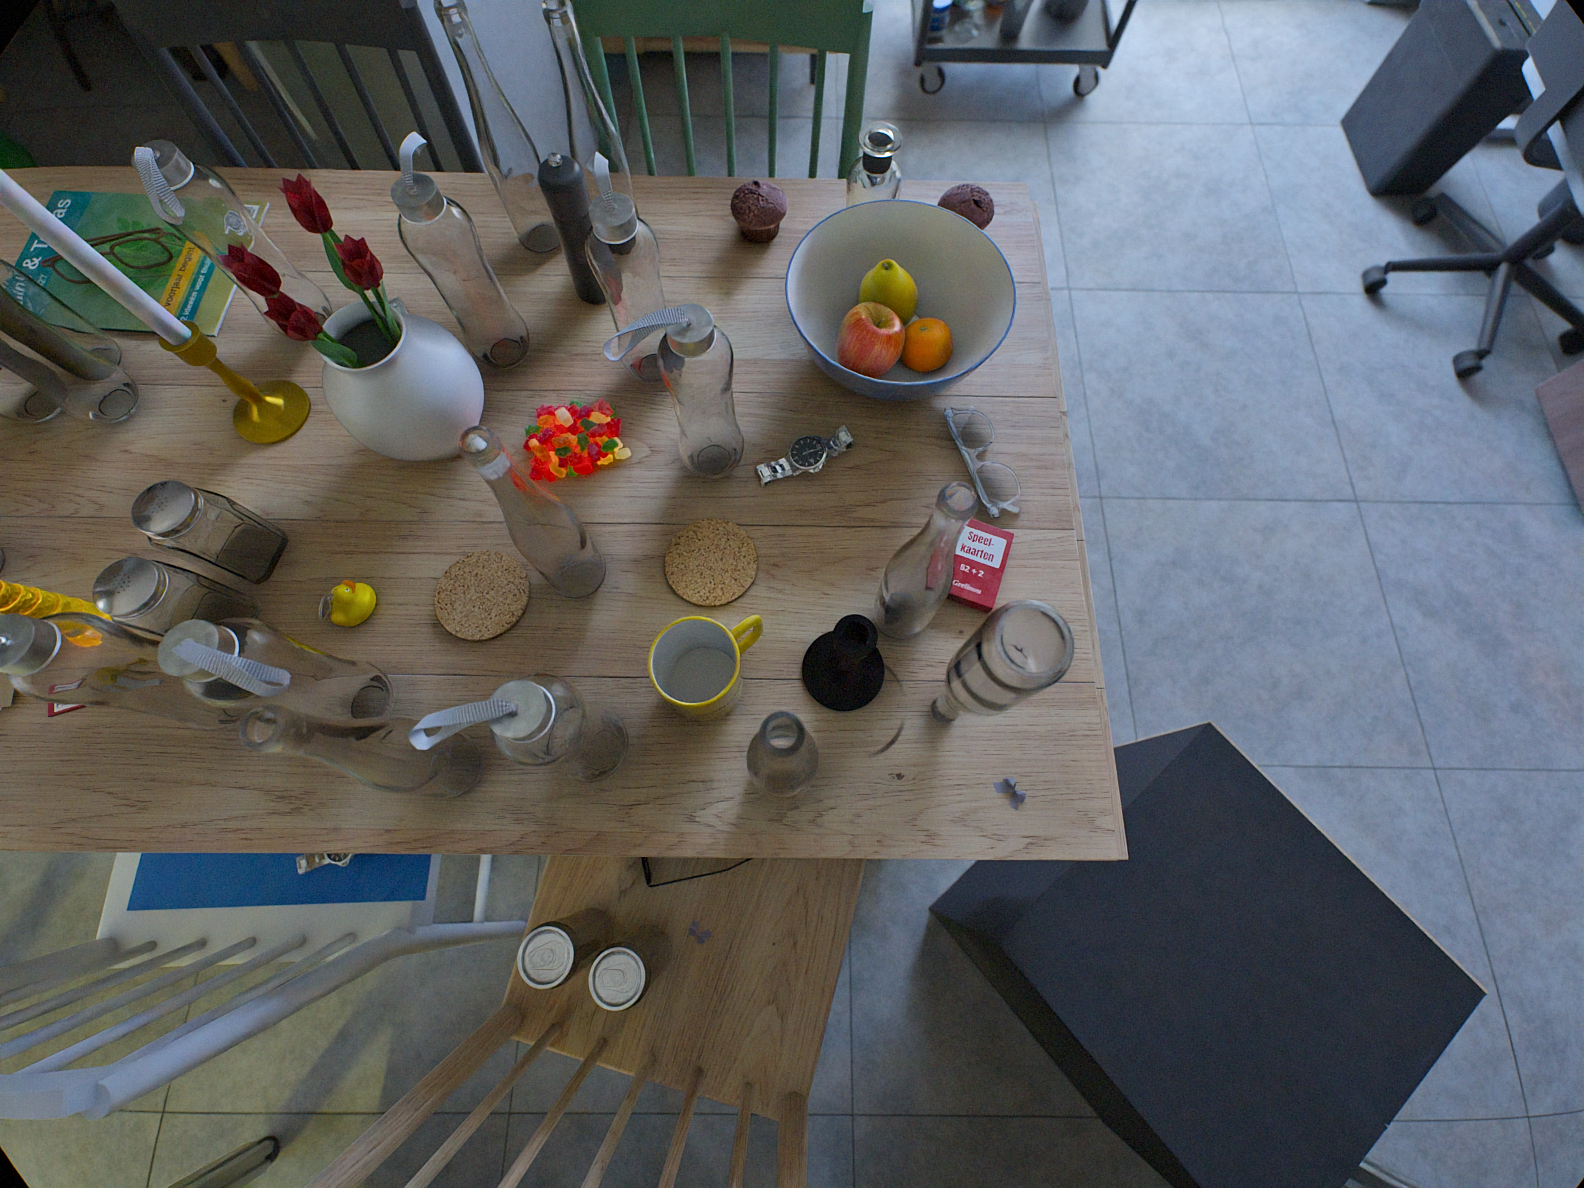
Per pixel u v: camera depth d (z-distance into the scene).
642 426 0.797
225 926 0.889
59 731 0.677
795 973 0.881
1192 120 2.017
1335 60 2.106
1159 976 0.891
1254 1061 0.863
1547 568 1.574
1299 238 1.878
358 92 0.970
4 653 0.475
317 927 0.890
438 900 1.318
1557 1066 1.256
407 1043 1.242
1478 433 1.687
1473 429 1.690
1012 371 0.829
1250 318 1.790
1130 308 1.794
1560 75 1.333
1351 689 1.477
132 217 0.880
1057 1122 1.218
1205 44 2.122
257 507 0.757
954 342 0.814
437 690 0.695
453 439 0.715
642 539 0.751
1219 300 1.807
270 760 0.671
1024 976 0.889
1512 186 1.951
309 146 1.936
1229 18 2.161
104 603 0.597
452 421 0.698
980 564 0.728
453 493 0.766
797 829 0.658
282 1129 1.198
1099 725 0.694
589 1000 0.868
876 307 0.763
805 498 0.770
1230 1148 0.833
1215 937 0.907
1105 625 1.515
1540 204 1.911
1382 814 1.395
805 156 1.951
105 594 0.599
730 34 0.930
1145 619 1.521
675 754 0.678
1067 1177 1.193
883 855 0.651
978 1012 1.271
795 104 2.016
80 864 1.330
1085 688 0.706
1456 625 1.527
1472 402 1.716
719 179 0.921
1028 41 1.932
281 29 0.908
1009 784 0.668
